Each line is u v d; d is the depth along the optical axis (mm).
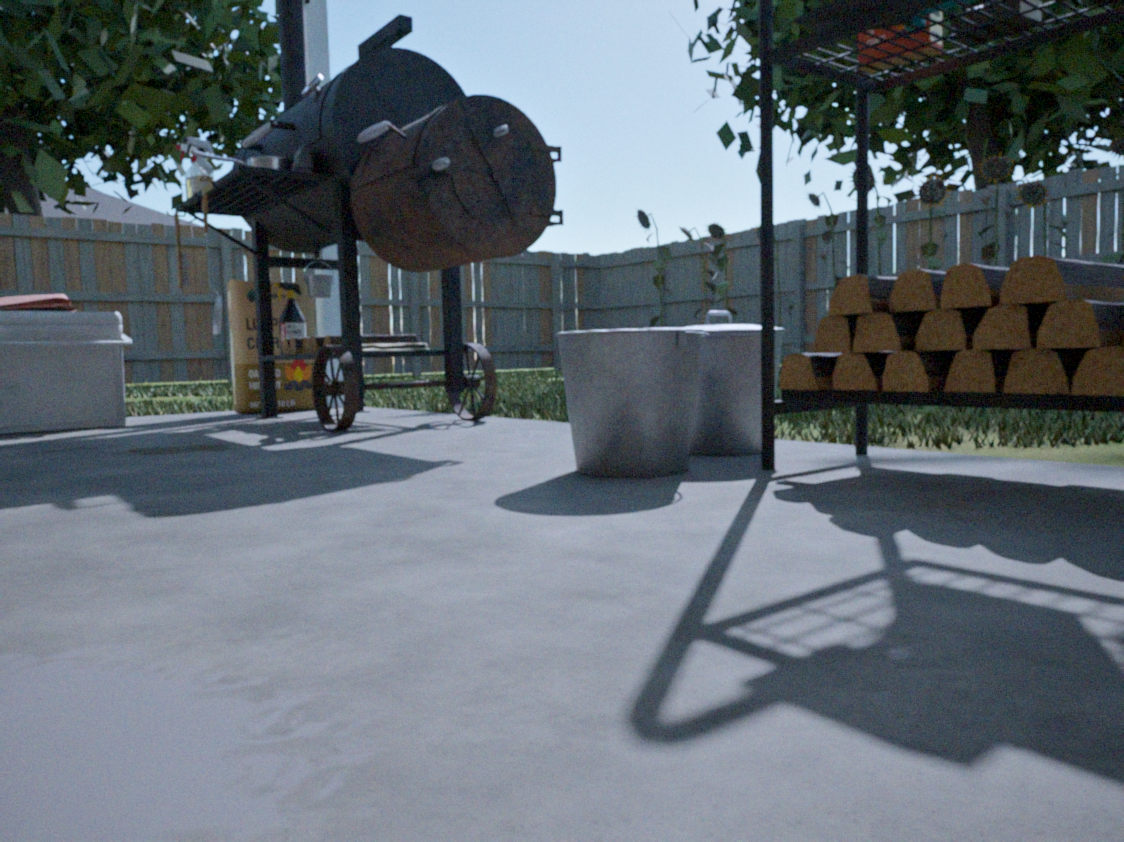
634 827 384
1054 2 1251
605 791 416
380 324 11063
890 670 562
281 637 662
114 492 1454
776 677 555
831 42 1388
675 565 854
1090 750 445
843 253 9838
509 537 1007
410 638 652
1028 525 997
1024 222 8221
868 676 553
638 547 937
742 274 11067
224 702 538
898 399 1334
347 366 2502
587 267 13121
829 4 1327
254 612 731
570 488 1366
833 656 590
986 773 424
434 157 2144
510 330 12340
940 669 561
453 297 2816
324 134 2517
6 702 547
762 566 841
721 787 417
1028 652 588
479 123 2221
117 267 9130
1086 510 1077
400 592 782
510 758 453
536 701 527
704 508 1160
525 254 12433
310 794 421
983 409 2709
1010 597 716
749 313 11019
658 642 628
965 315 1230
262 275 3241
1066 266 1114
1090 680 536
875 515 1081
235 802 415
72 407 2948
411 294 11198
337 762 453
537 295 12605
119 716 521
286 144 2758
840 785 416
